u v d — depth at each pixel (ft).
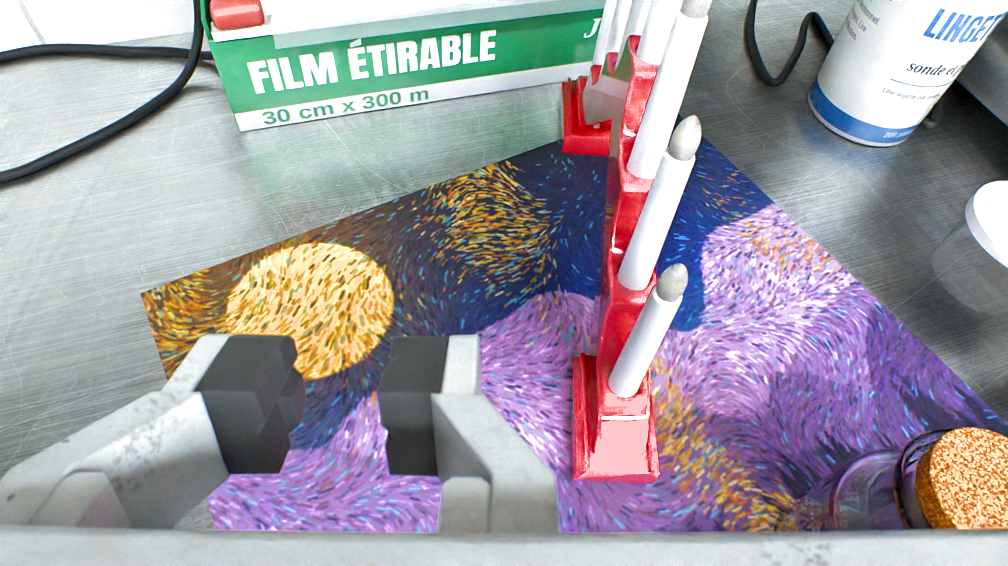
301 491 0.961
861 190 1.467
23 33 1.554
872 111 1.487
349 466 0.989
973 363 1.202
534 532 0.223
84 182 1.309
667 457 1.036
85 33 1.607
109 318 1.123
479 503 0.234
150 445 0.278
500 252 1.265
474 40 1.435
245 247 1.239
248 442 0.315
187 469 0.300
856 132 1.545
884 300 1.278
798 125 1.593
